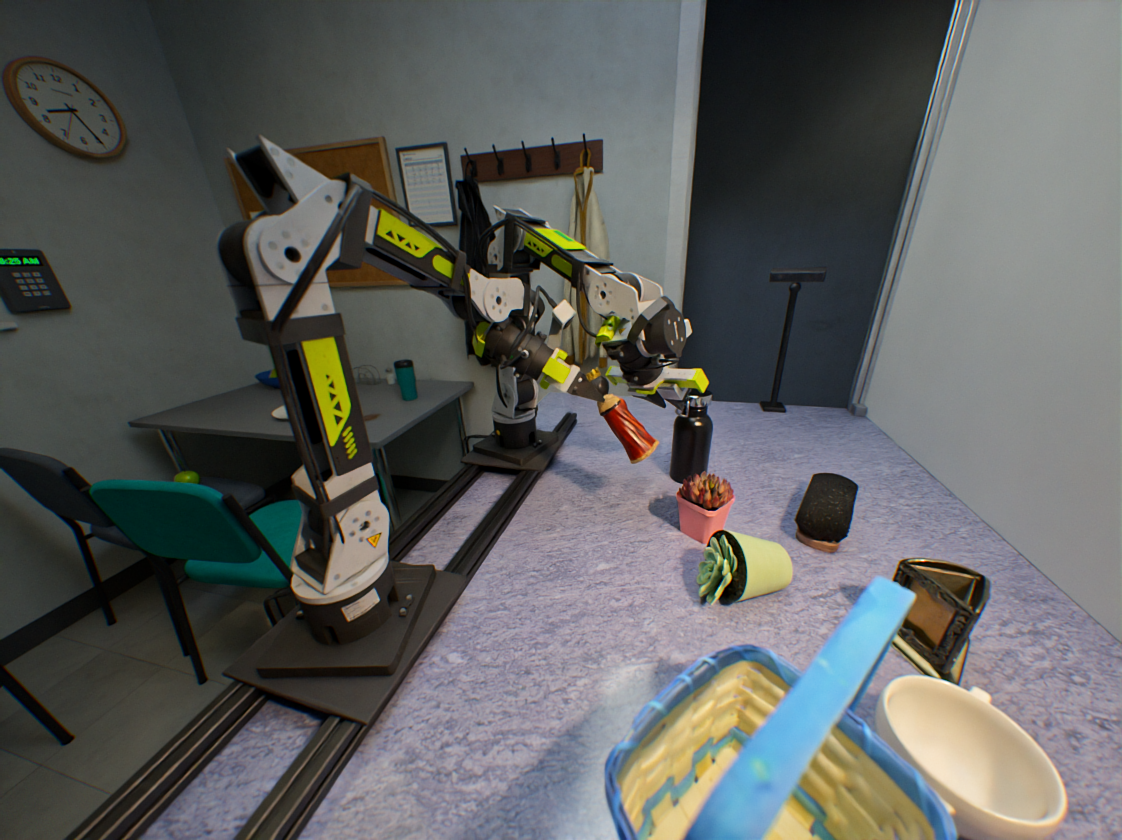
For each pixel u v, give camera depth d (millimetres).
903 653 428
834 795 286
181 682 1334
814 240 2546
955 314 738
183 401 1900
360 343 2103
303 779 320
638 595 520
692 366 3055
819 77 2238
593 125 1463
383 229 364
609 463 863
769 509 685
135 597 1699
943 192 803
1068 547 497
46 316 1463
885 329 988
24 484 1272
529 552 606
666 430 1017
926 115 834
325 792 331
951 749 335
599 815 315
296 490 390
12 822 1003
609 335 570
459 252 436
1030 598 492
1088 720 365
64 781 1081
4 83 1332
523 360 561
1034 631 450
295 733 380
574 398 1285
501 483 801
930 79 2135
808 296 2678
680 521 628
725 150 2474
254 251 290
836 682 183
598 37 1359
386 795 332
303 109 1695
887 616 212
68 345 1522
